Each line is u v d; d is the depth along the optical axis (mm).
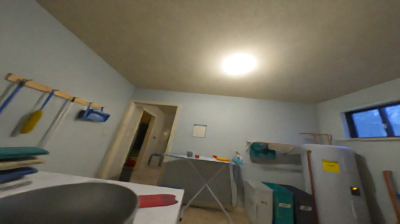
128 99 2256
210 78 1756
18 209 144
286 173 1839
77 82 1329
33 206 154
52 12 1004
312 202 1390
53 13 1012
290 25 897
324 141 1973
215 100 2289
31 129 975
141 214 320
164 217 319
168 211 347
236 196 1738
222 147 1982
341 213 1255
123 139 2327
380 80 1391
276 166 1875
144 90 2380
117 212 176
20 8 865
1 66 831
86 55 1371
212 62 1404
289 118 2151
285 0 752
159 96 2329
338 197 1305
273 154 1851
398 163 1219
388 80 1376
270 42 1058
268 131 2071
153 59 1468
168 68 1622
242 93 2133
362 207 1228
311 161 1575
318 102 2155
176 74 1750
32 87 984
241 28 961
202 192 1759
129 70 1784
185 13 895
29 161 401
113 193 190
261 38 1029
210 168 1872
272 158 1834
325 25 870
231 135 2051
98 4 900
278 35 985
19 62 905
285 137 2032
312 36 962
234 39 1068
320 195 1405
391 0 697
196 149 1974
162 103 2260
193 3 824
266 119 2147
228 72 1562
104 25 1072
